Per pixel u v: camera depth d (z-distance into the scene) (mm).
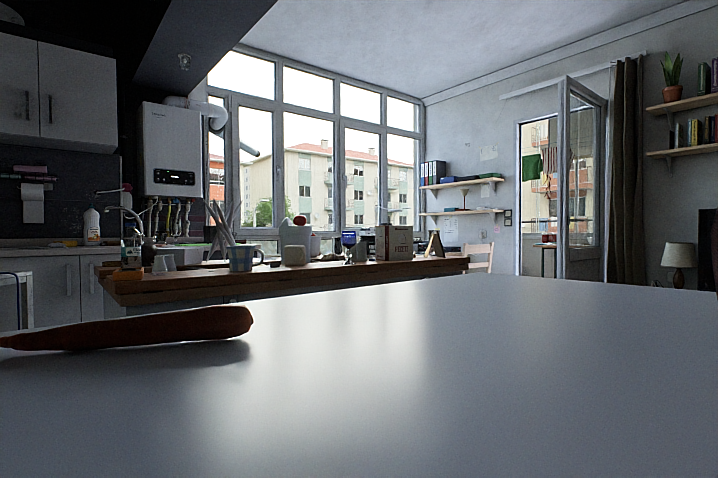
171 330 288
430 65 3795
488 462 143
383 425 171
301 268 1429
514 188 3884
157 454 149
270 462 144
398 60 3680
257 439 160
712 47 2702
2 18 2172
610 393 203
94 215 2341
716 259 84
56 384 220
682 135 2809
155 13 2109
